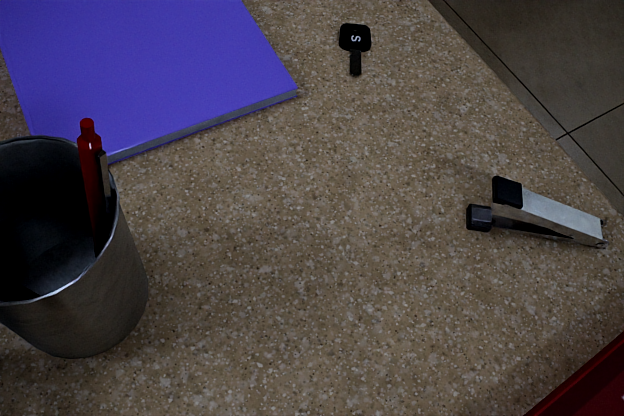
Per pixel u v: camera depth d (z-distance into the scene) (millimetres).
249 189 367
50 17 407
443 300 344
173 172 368
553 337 339
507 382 323
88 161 220
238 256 345
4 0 411
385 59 429
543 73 1504
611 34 1603
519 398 320
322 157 383
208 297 331
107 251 240
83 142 214
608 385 304
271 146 384
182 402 303
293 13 443
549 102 1458
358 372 319
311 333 327
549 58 1532
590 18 1626
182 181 365
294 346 323
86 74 386
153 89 385
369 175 380
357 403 311
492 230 369
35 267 328
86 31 404
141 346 315
